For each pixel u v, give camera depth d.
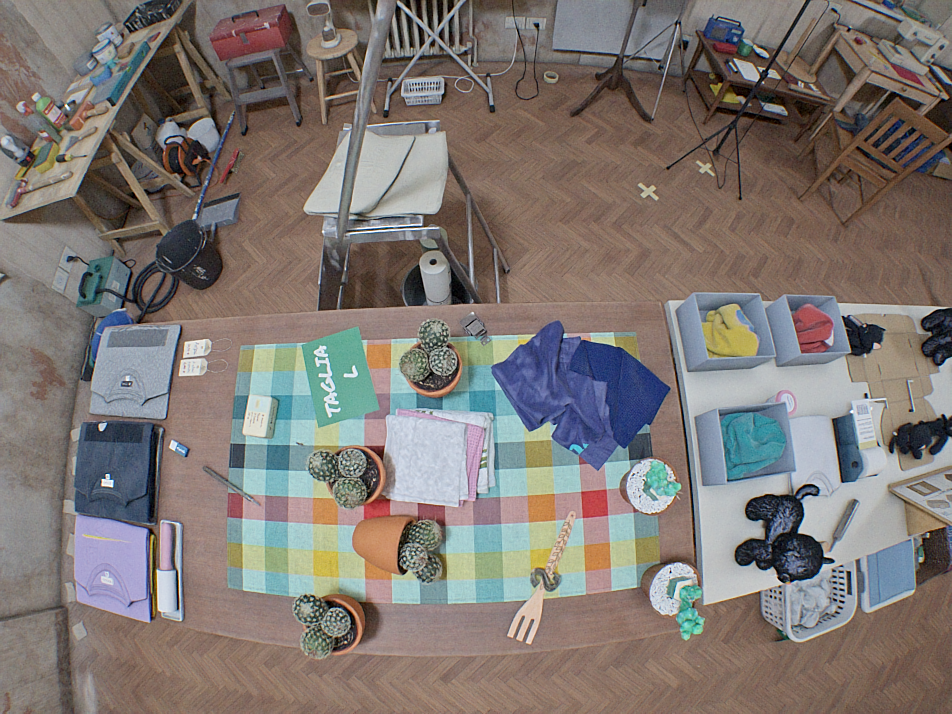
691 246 1.917
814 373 0.933
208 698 1.273
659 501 0.760
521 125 2.174
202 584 0.793
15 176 1.192
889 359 0.937
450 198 2.006
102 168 1.813
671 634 1.367
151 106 2.147
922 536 1.322
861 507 0.810
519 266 1.880
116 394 0.922
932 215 2.074
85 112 1.247
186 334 0.990
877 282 1.867
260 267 1.905
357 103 0.563
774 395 0.886
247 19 1.705
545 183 2.034
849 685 1.193
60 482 1.528
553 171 2.060
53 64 1.299
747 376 0.935
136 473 0.825
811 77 1.860
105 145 1.357
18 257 1.316
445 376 0.835
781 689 1.234
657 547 0.817
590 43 2.168
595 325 0.982
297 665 1.348
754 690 1.248
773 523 0.726
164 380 0.933
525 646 0.759
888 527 0.785
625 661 1.342
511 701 1.306
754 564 0.790
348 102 2.271
